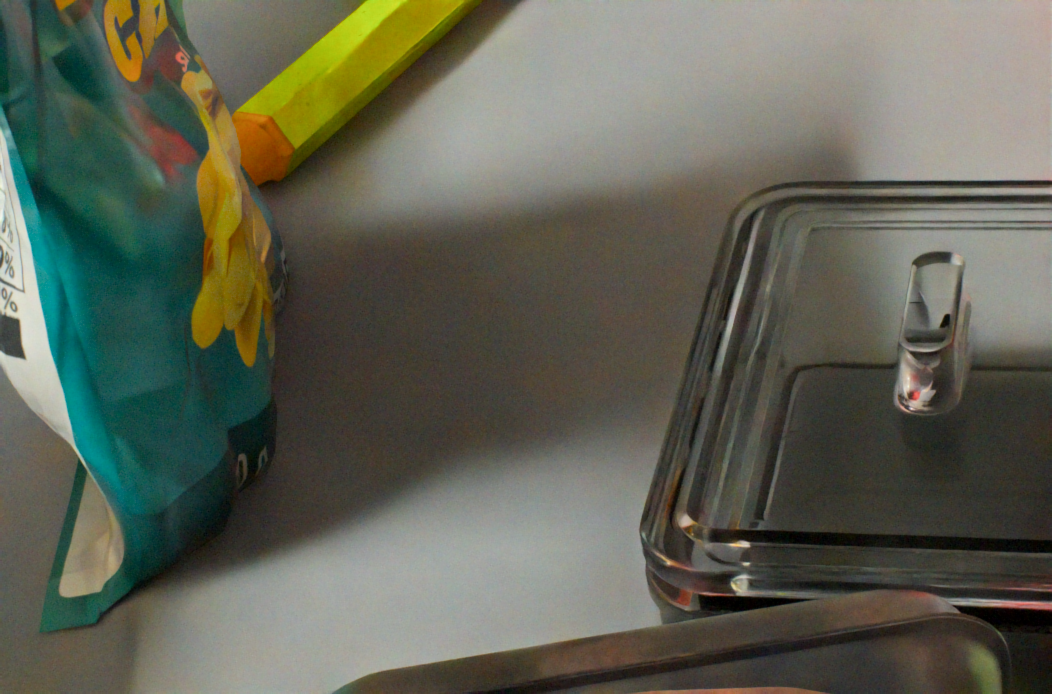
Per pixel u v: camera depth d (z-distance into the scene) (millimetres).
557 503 431
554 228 506
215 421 426
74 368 402
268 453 445
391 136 548
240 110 535
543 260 497
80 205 387
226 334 428
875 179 503
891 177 503
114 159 391
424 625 409
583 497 431
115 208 390
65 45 383
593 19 581
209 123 417
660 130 533
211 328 423
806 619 278
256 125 530
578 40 573
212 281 420
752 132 526
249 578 426
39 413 416
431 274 499
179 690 405
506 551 422
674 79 551
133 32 405
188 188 407
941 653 270
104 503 442
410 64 574
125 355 404
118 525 427
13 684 412
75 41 384
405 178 532
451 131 546
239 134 529
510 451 445
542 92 555
